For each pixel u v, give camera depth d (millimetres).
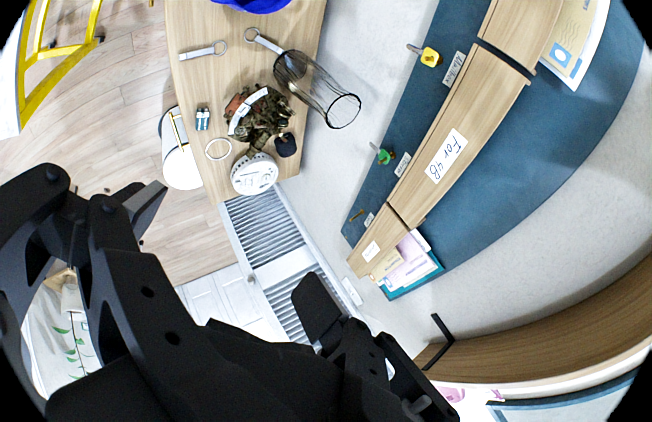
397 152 356
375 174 425
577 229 136
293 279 908
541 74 123
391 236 384
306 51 401
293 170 706
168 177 821
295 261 949
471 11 151
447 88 234
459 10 163
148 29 554
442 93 243
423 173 278
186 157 811
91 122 644
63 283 505
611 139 74
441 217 320
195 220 1753
